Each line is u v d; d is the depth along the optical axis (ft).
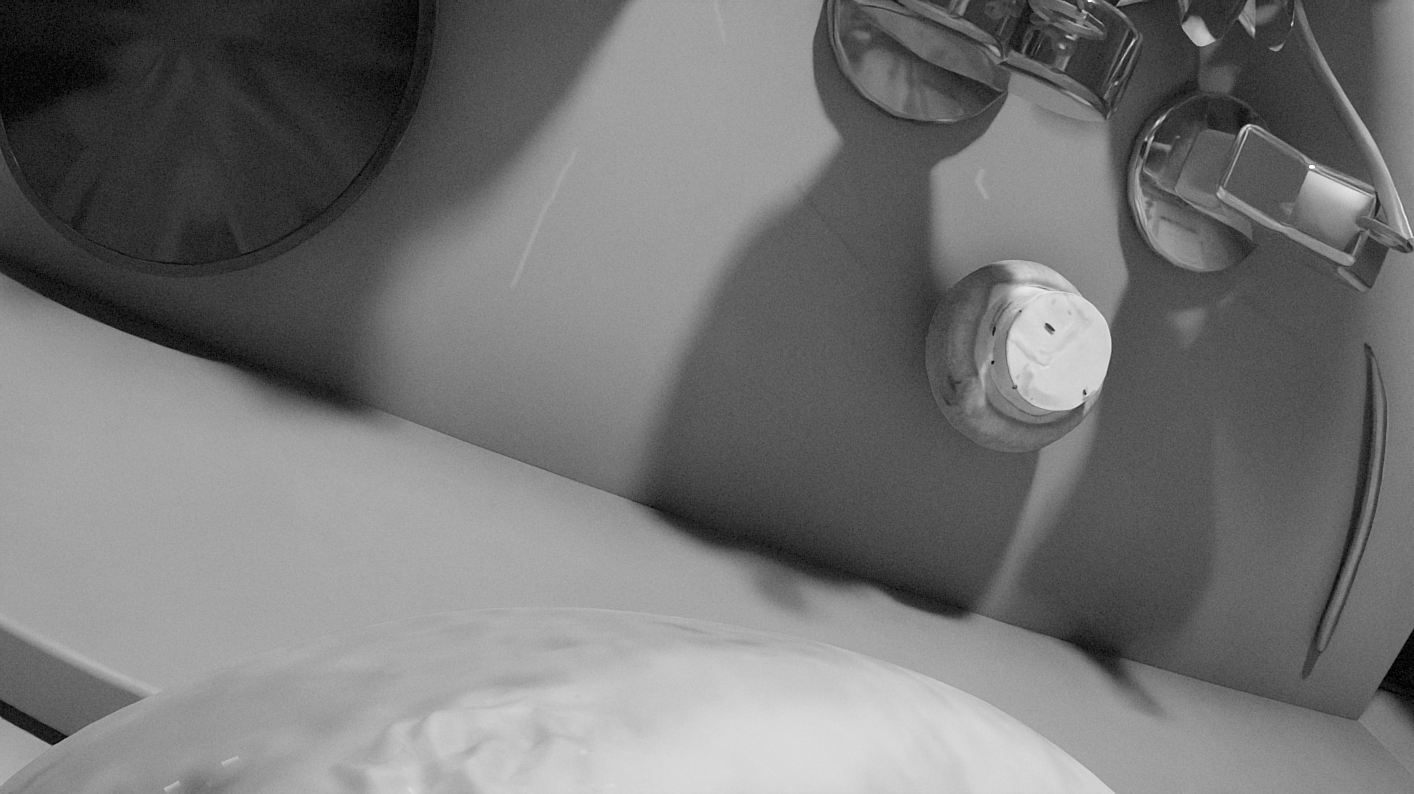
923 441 0.956
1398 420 1.046
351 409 0.842
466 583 0.667
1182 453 1.006
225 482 0.640
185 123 0.706
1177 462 1.008
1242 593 1.076
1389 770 1.036
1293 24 0.813
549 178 0.837
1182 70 0.885
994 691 0.853
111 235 0.720
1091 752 0.808
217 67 0.698
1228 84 0.896
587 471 0.917
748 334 0.901
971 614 1.010
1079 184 0.904
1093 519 1.012
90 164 0.701
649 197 0.854
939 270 0.909
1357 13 0.892
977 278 0.853
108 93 0.687
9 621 0.409
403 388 0.870
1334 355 1.003
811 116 0.853
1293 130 0.919
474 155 0.822
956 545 0.995
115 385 0.681
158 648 0.459
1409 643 1.714
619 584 0.762
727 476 0.938
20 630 0.411
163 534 0.551
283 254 0.821
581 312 0.874
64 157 0.695
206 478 0.632
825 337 0.912
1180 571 1.051
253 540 0.594
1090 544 1.020
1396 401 1.037
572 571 0.750
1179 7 0.793
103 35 0.673
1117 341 0.956
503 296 0.860
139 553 0.522
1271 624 1.100
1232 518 1.042
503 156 0.826
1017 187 0.897
